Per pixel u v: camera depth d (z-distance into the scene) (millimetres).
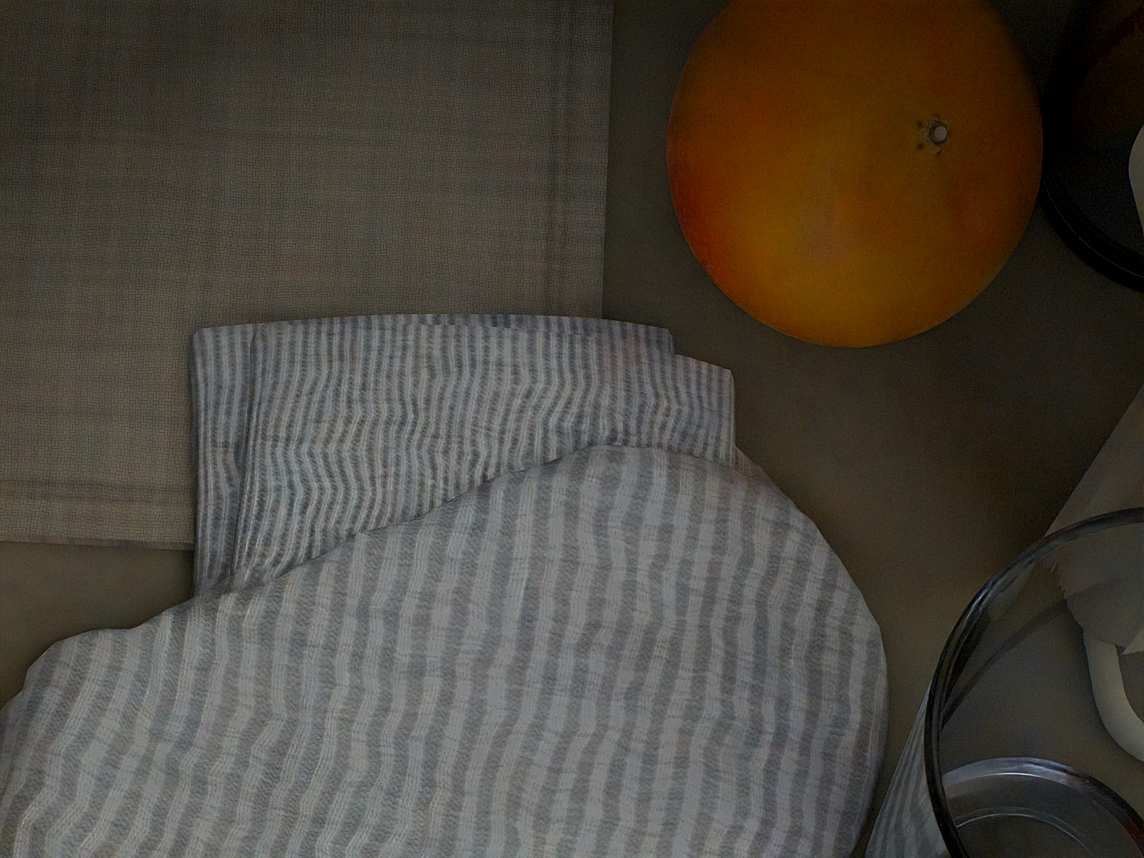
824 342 438
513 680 426
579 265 457
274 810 415
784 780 429
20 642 444
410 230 458
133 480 447
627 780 422
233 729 420
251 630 426
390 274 456
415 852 417
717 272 432
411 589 427
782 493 449
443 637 426
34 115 462
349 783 420
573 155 462
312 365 442
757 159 414
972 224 422
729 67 416
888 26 412
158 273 455
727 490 435
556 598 427
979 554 450
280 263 456
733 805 423
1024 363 458
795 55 411
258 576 432
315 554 432
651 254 462
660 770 423
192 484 447
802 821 429
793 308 428
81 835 400
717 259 428
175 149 461
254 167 460
